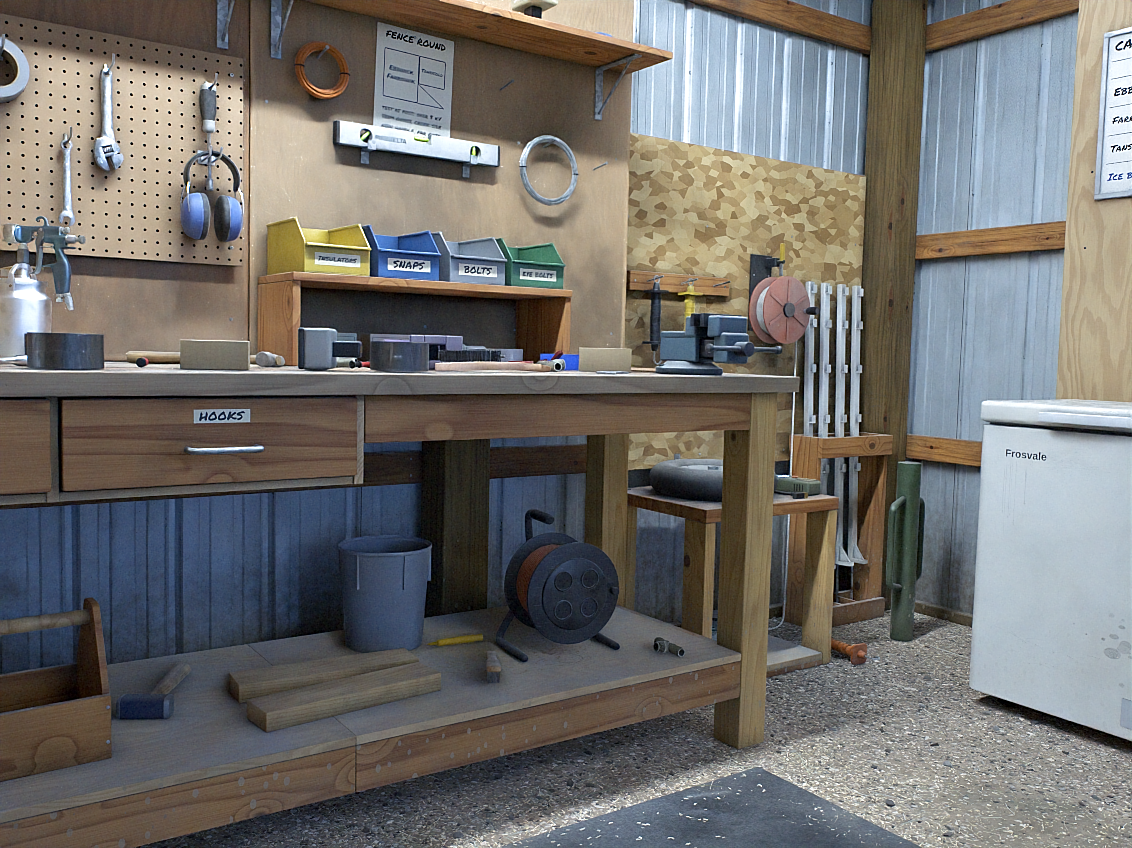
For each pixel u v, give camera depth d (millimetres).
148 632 2393
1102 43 2968
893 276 3611
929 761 2349
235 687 1973
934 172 3653
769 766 2298
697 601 2765
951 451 3572
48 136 2004
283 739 1780
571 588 2275
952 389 3608
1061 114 3260
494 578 2961
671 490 2898
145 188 2114
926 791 2184
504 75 2617
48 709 1616
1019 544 2611
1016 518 2617
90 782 1589
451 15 2373
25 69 1922
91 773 1622
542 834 1941
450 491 2629
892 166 3588
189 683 2060
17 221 1983
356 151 2400
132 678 2081
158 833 1617
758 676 2400
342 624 2676
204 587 2463
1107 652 2429
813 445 3415
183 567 2430
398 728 1854
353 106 2387
